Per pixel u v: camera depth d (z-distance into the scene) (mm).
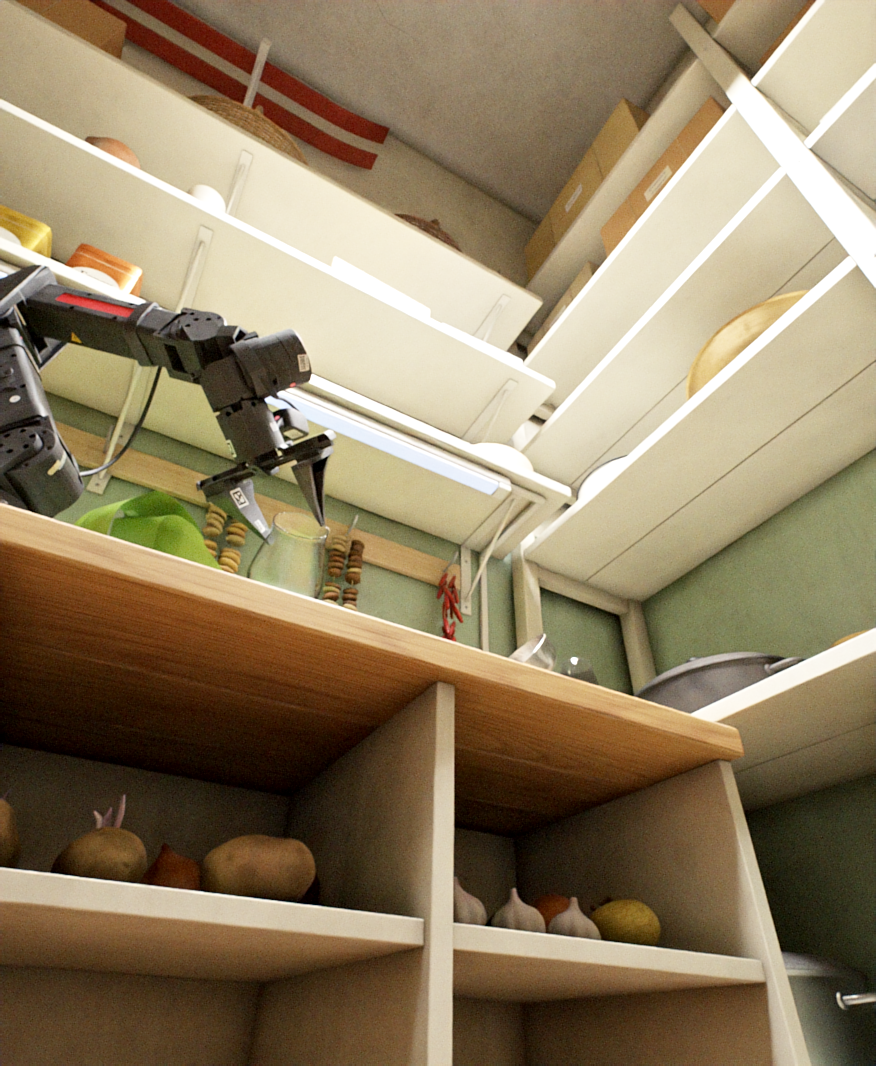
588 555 1386
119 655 599
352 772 736
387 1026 500
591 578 1451
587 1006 811
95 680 640
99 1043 675
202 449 1200
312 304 1339
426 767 584
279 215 1557
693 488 1220
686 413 1084
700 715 853
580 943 557
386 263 1646
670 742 730
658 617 1463
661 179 1489
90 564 494
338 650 583
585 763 786
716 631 1306
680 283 1227
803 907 986
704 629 1335
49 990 679
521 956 526
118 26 1443
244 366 675
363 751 728
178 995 729
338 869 680
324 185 1502
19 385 654
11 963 652
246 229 1227
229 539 1069
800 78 1220
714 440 1126
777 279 1212
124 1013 698
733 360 1078
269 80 1903
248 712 691
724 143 1308
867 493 1119
